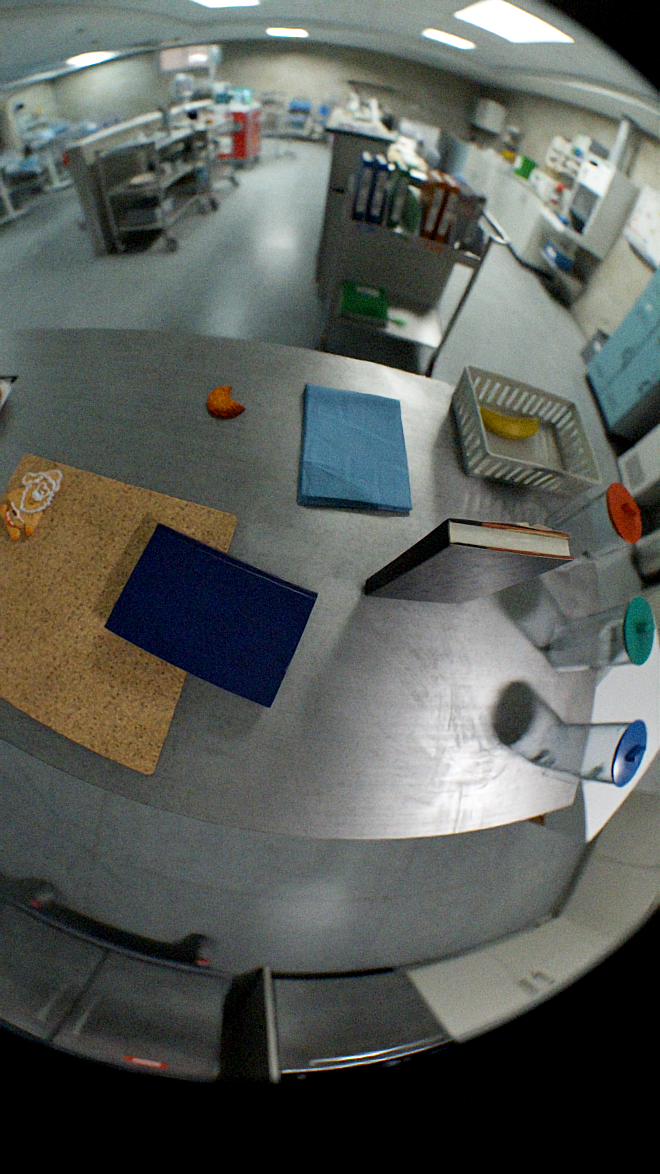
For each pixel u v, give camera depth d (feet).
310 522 1.588
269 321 6.157
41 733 1.184
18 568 1.476
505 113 6.974
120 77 11.096
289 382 1.920
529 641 1.321
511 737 1.135
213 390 1.869
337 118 4.162
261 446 1.749
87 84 11.192
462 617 1.395
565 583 1.426
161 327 6.124
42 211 10.084
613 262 4.800
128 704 1.254
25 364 2.049
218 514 1.590
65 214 9.481
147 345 2.061
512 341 6.318
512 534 0.812
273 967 1.842
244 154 10.025
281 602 1.356
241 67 10.734
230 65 10.620
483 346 6.136
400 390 1.913
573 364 6.235
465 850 2.593
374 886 2.517
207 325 6.116
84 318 6.372
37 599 1.420
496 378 1.680
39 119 12.006
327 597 1.452
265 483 1.667
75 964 1.066
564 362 6.219
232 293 6.552
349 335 6.030
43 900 1.971
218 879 2.669
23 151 12.113
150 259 7.296
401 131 11.380
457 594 1.254
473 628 1.371
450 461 1.722
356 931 2.138
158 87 12.255
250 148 9.830
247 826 1.052
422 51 5.251
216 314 6.253
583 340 6.810
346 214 3.561
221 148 7.646
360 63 9.047
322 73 10.421
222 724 1.243
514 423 1.681
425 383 1.945
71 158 4.881
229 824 1.056
